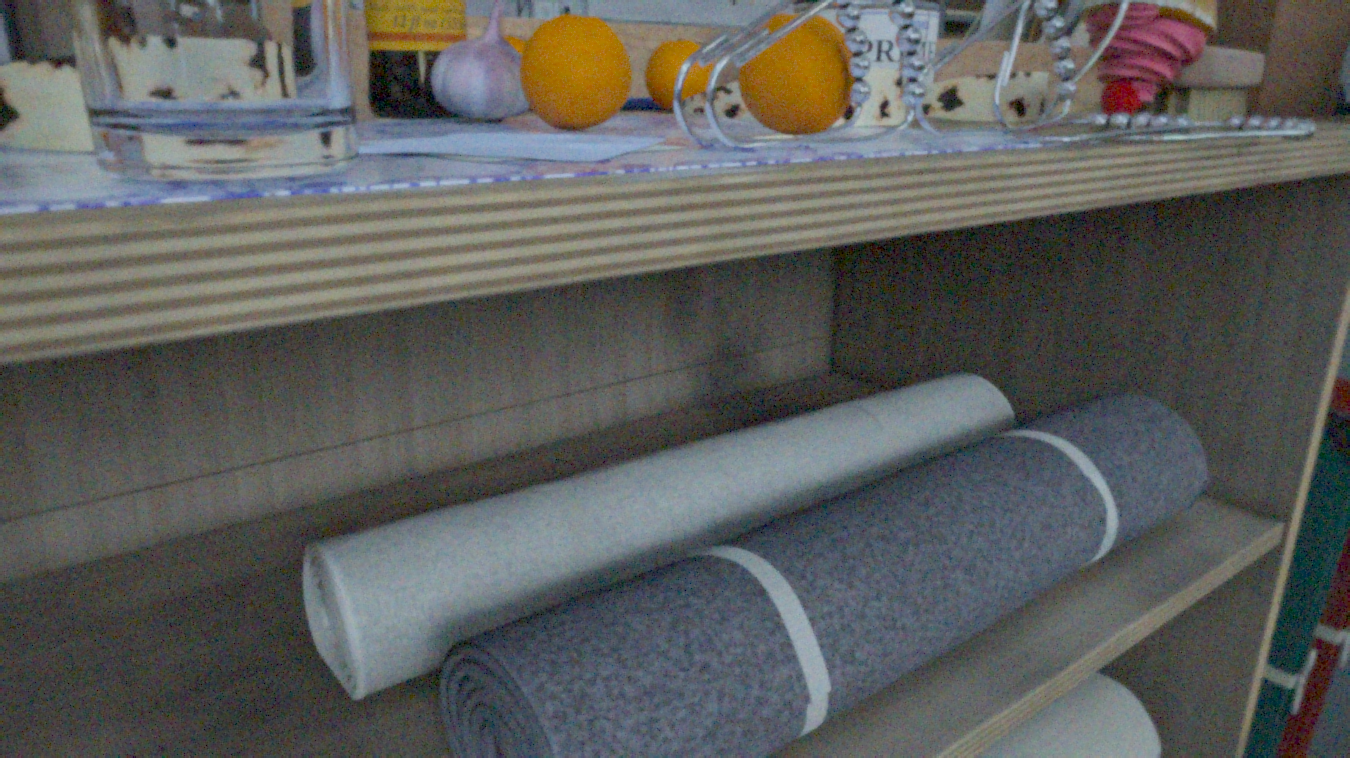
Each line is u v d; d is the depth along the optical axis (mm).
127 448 606
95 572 594
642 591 415
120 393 595
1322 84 1826
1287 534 680
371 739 447
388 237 197
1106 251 748
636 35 823
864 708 473
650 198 236
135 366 597
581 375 815
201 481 640
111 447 600
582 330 803
